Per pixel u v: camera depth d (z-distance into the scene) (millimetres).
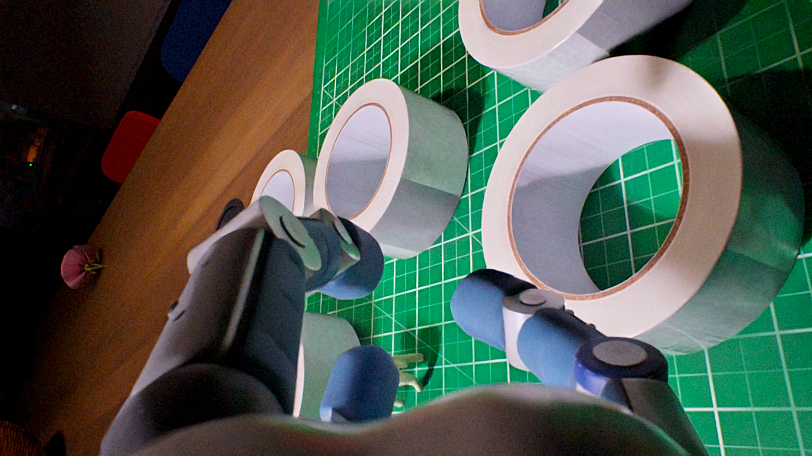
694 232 185
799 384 195
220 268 84
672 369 230
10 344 8241
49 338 1848
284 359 71
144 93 3054
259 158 672
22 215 5724
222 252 90
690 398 222
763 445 199
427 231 358
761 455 199
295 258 97
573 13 248
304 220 123
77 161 3091
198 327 69
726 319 201
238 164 728
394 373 167
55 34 2161
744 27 237
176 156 1009
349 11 552
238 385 61
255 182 665
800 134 211
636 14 247
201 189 838
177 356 65
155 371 65
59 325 1730
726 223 177
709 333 206
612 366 113
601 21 244
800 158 210
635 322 194
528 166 254
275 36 721
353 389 159
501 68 280
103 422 1003
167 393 58
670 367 230
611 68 226
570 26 248
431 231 359
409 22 456
